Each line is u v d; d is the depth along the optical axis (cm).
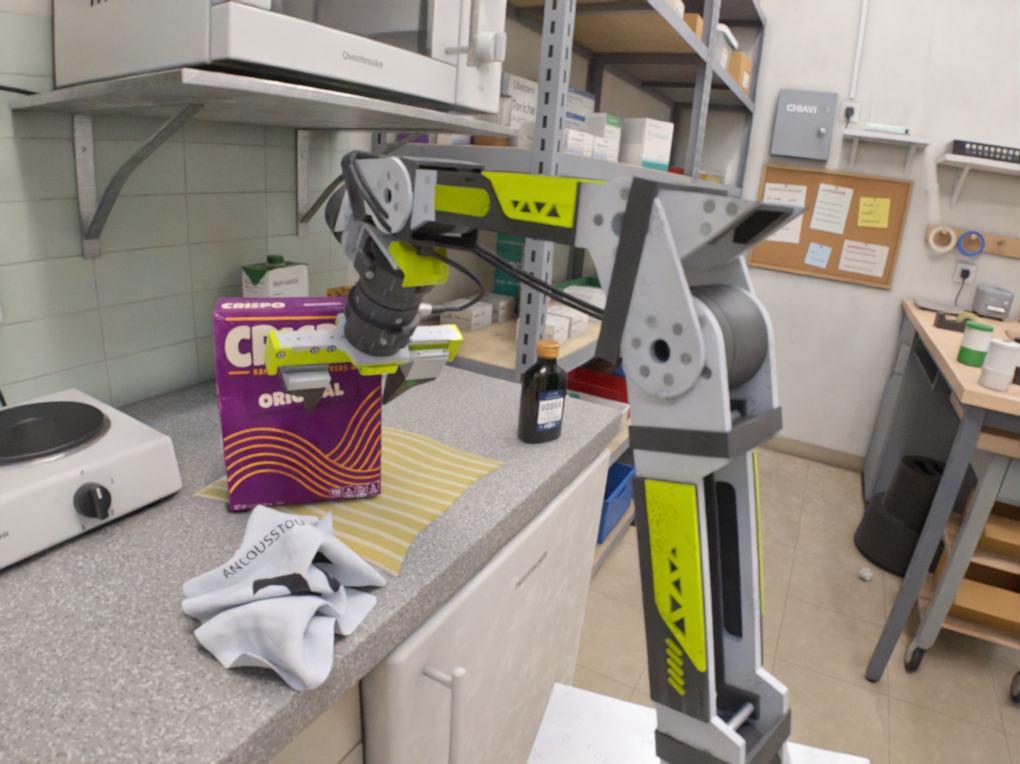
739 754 28.5
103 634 42.2
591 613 180.5
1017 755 128.3
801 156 259.6
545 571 80.7
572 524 86.5
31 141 63.6
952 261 245.3
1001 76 216.0
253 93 49.9
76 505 50.9
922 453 230.2
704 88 177.5
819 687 153.9
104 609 44.7
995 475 135.2
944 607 148.4
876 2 232.5
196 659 41.3
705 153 287.9
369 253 46.8
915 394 226.6
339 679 43.6
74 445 54.8
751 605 32.6
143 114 72.6
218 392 55.7
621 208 28.1
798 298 283.7
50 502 49.6
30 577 46.8
